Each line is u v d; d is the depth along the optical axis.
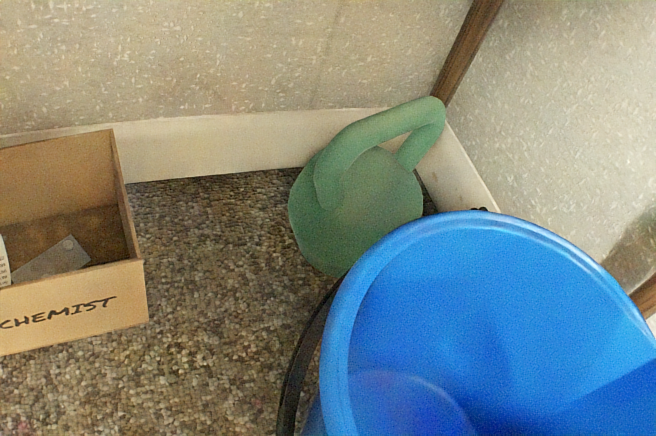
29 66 0.465
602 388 0.394
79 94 0.519
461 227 0.373
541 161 0.563
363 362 0.538
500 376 0.495
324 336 0.295
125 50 0.497
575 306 0.401
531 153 0.576
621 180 0.463
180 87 0.563
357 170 0.554
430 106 0.516
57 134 0.544
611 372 0.386
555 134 0.537
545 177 0.561
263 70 0.584
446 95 0.634
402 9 0.571
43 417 0.448
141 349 0.520
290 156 0.705
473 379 0.526
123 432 0.464
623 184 0.461
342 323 0.298
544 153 0.557
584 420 0.397
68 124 0.546
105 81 0.519
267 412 0.516
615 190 0.471
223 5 0.495
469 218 0.376
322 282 0.627
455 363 0.530
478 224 0.377
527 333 0.449
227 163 0.674
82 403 0.469
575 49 0.491
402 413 0.543
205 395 0.510
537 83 0.551
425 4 0.574
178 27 0.498
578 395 0.415
